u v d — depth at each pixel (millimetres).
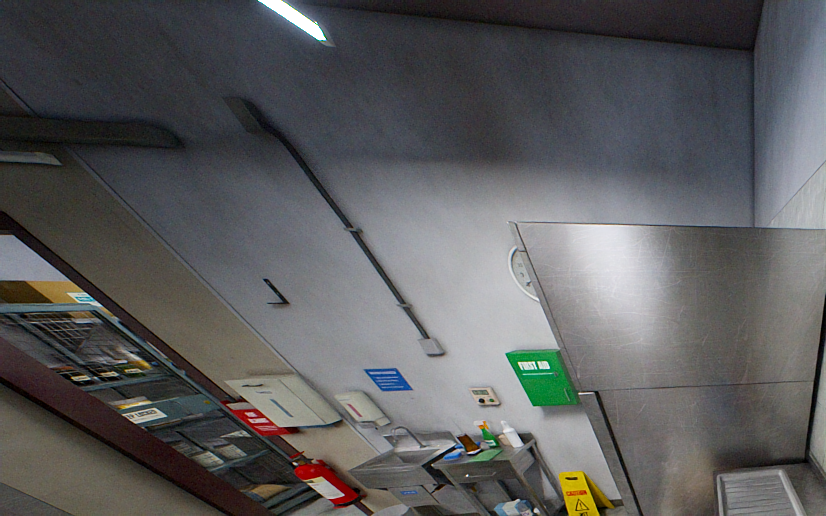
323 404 1915
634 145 1442
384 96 1247
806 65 766
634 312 699
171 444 2370
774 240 653
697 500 1121
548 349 1930
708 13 1142
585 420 2294
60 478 1748
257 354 1724
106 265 1421
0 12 1023
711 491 1103
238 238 1432
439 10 1124
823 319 814
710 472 1044
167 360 2433
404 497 2078
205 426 2781
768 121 1184
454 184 1431
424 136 1328
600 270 639
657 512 1128
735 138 1479
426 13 1136
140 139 1183
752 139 1490
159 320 1570
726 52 1312
